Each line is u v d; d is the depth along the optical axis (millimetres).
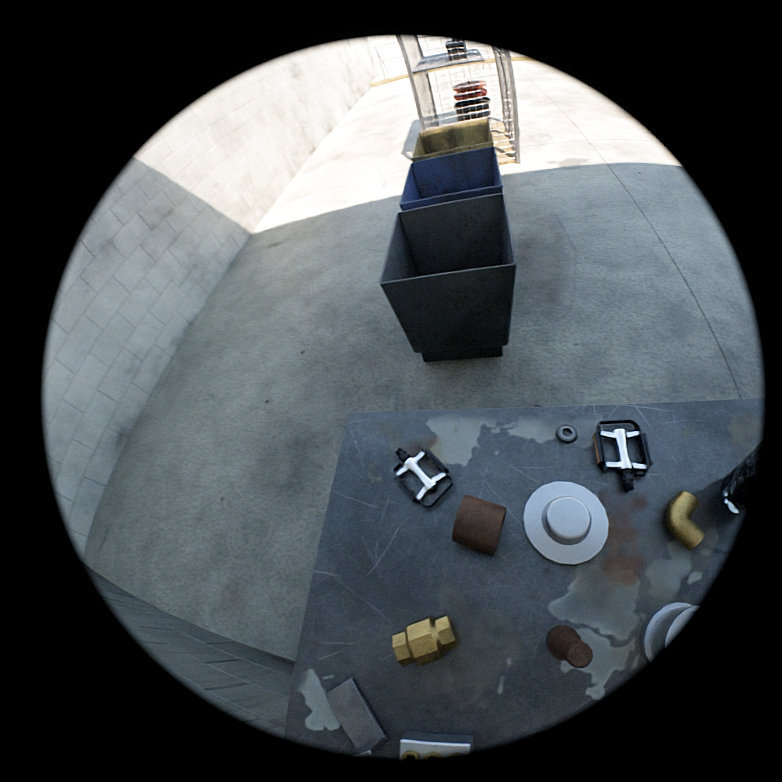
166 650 858
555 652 354
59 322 1706
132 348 2287
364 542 510
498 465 518
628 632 348
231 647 1153
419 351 1696
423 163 1946
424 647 366
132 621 1016
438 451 560
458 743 304
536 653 369
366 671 407
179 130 2489
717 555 353
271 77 3719
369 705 381
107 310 2079
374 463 582
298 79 4389
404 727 355
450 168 1950
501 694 352
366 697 387
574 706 317
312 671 422
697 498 404
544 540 428
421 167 1969
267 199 3885
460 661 387
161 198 2453
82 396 1900
